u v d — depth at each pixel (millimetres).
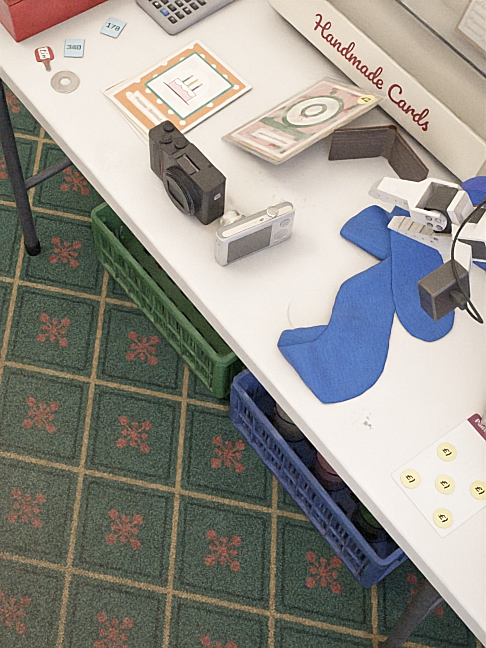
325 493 1566
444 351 1055
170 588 1651
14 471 1736
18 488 1722
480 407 1025
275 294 1079
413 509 969
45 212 1999
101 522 1699
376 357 1044
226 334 1067
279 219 1065
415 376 1039
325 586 1664
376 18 1234
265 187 1147
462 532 960
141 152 1163
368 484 979
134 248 1954
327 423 1009
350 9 1260
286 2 1231
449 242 932
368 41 1155
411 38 1205
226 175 1153
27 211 1809
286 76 1229
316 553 1690
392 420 1014
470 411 1022
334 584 1667
